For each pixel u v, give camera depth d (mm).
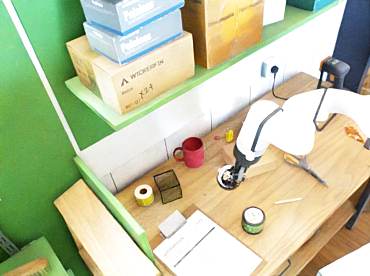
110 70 640
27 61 762
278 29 927
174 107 1200
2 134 813
